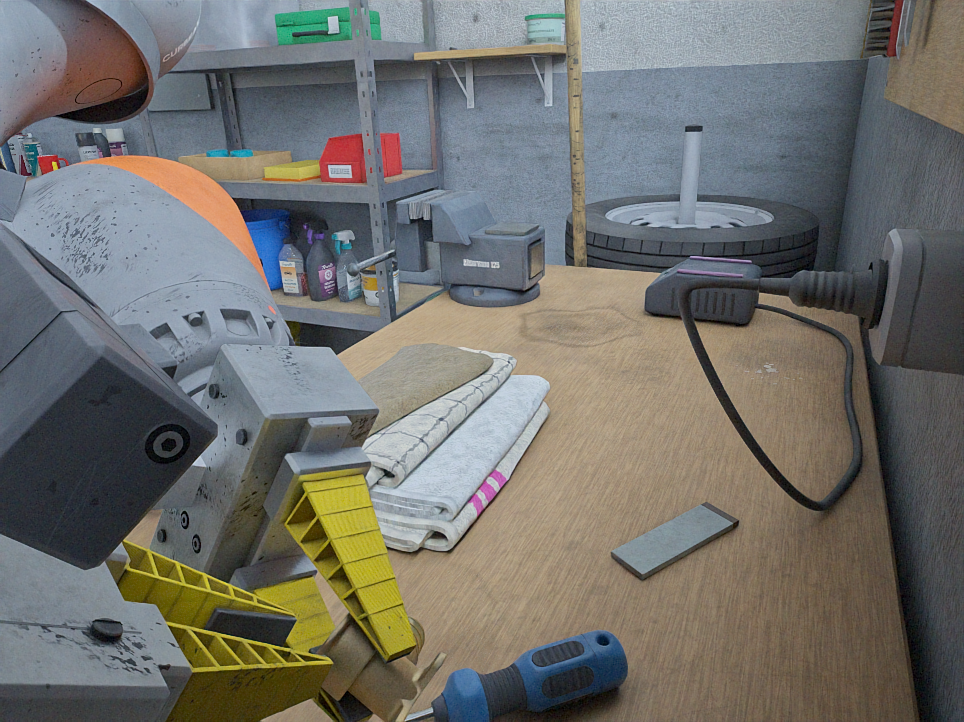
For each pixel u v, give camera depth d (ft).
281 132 8.085
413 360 2.158
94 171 1.124
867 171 4.016
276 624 0.746
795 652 1.263
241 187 6.948
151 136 7.216
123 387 0.330
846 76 5.500
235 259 1.136
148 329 0.955
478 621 1.366
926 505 1.475
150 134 7.211
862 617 1.337
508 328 2.991
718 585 1.436
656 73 6.100
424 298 7.374
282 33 6.364
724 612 1.364
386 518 1.610
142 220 1.077
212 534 0.875
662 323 2.976
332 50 5.941
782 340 2.733
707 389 2.334
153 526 1.712
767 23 5.602
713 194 6.259
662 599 1.404
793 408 2.178
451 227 3.233
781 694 1.179
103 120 1.426
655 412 2.188
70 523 0.334
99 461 0.334
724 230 4.558
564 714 1.158
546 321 3.059
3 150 9.837
